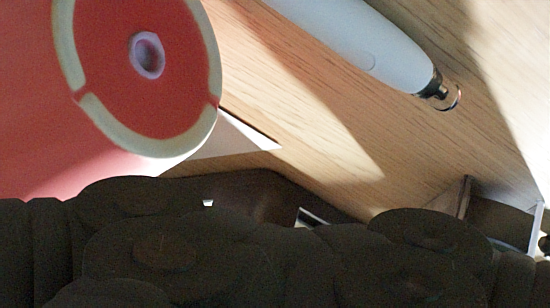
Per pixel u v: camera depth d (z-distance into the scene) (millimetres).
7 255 112
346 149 457
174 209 121
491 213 434
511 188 445
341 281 110
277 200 506
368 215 535
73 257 115
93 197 121
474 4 314
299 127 449
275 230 120
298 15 313
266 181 505
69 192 324
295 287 111
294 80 404
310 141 460
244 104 442
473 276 115
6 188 322
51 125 301
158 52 331
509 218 434
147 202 121
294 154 482
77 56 299
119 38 318
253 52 391
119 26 319
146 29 330
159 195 122
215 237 115
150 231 114
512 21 317
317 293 110
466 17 323
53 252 114
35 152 309
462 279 114
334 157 471
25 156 311
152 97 324
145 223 116
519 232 434
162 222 116
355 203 523
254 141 477
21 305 113
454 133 408
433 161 441
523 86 355
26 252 113
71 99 295
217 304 106
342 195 517
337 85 397
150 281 105
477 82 362
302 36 367
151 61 332
